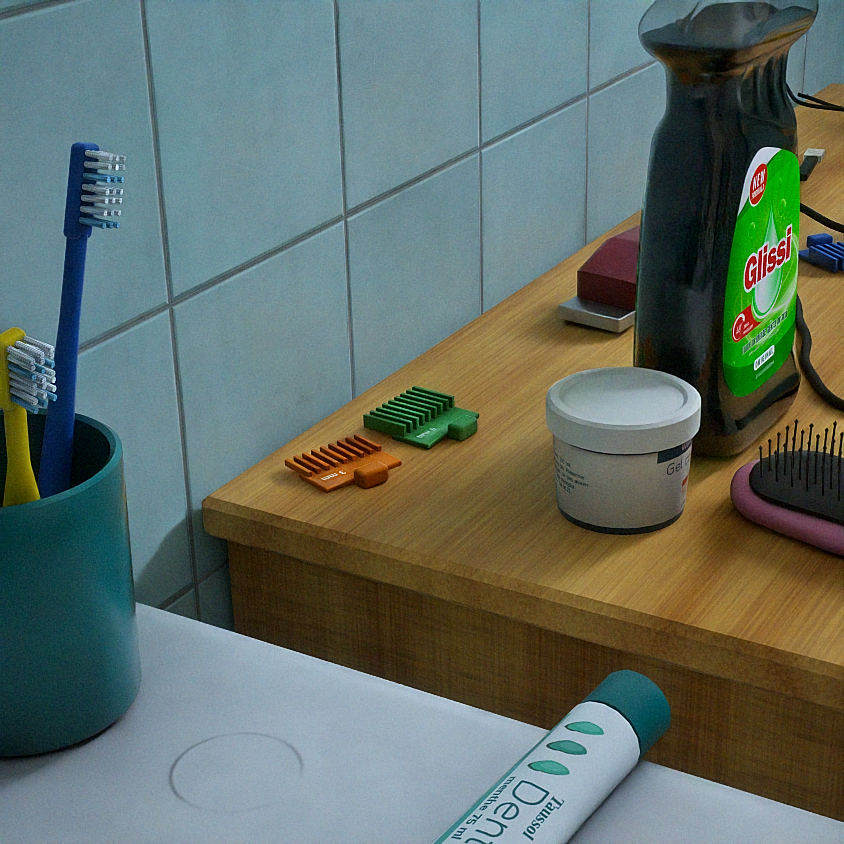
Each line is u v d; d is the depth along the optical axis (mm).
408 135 953
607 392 798
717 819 533
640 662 756
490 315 1051
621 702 550
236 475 870
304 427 918
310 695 602
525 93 1066
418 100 955
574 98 1128
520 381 956
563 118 1120
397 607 819
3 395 514
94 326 752
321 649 857
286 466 864
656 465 773
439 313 1024
